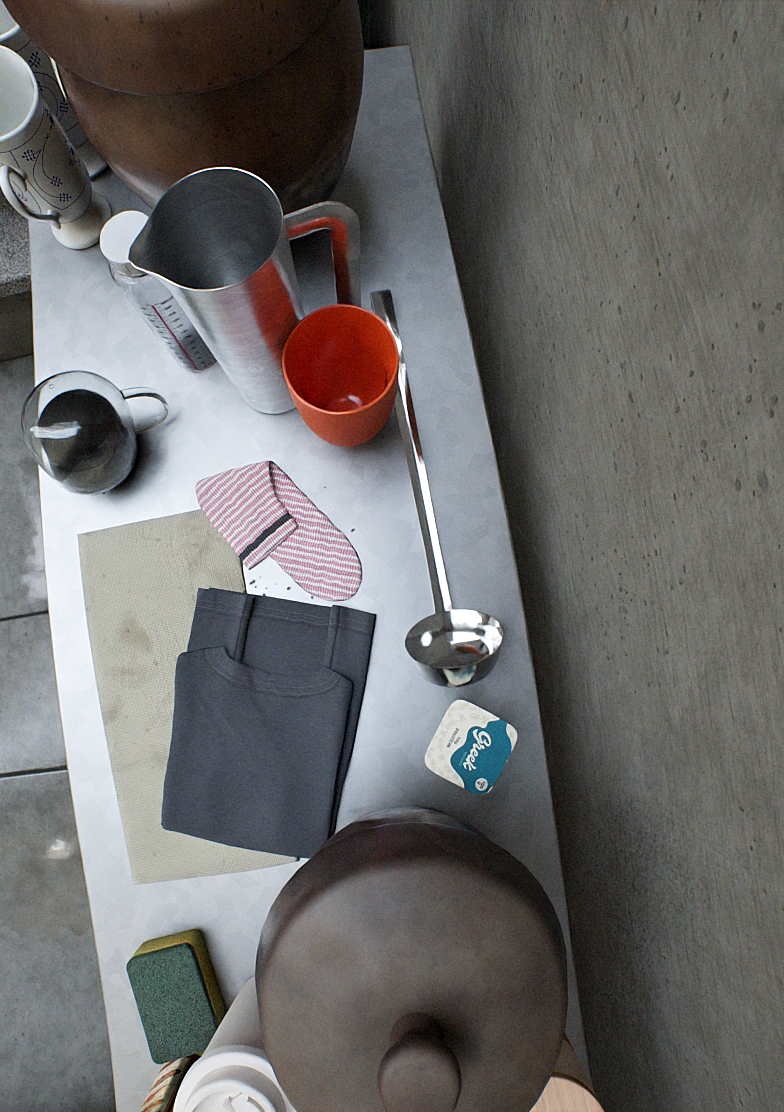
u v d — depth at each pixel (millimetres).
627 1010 481
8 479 1096
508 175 468
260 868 472
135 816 475
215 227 360
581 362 399
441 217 534
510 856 329
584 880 576
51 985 1002
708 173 222
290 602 494
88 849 475
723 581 268
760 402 219
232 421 512
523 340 522
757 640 246
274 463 501
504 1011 277
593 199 327
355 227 350
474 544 503
